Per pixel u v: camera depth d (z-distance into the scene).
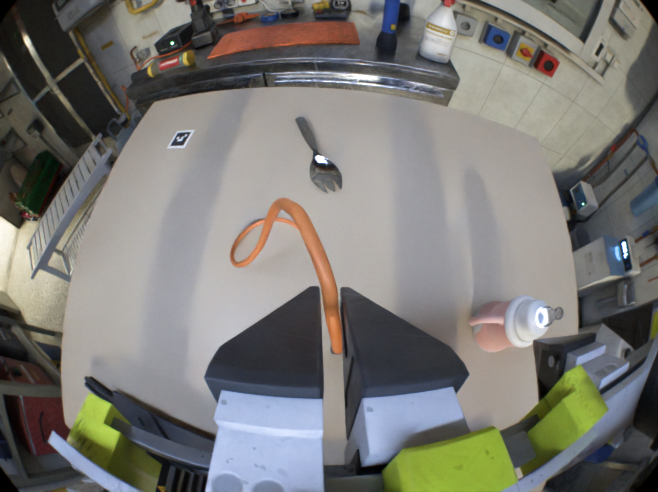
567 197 1.141
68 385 0.238
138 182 0.388
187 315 0.304
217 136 0.417
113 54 0.671
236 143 0.407
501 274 0.319
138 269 0.327
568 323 0.282
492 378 0.266
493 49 0.655
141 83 0.495
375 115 0.428
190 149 0.409
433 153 0.396
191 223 0.353
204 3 0.553
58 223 0.869
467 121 0.432
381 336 0.067
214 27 0.521
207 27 0.497
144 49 0.717
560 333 0.278
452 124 0.425
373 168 0.382
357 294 0.099
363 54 0.474
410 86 0.506
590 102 0.612
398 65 0.461
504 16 0.472
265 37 0.520
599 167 0.892
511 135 0.426
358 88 0.519
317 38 0.503
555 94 0.706
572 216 1.113
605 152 0.824
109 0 0.303
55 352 0.753
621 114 0.513
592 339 0.061
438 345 0.061
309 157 0.391
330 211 0.356
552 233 0.342
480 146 0.407
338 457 0.238
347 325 0.078
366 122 0.420
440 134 0.413
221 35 0.566
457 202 0.361
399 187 0.370
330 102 0.442
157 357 0.281
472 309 0.303
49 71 0.505
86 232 0.354
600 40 0.252
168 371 0.275
